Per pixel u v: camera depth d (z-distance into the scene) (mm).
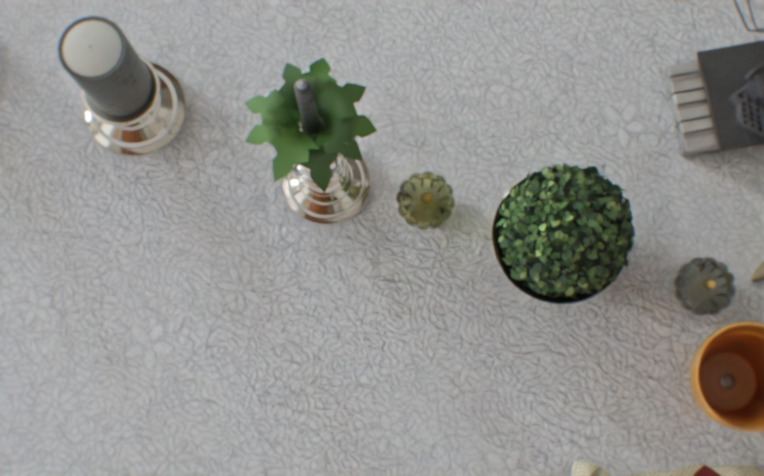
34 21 1721
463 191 1681
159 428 1623
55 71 1708
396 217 1674
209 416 1626
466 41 1719
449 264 1663
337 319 1649
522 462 1617
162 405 1628
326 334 1646
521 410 1629
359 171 1663
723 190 1682
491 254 1666
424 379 1636
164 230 1670
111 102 1523
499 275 1661
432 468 1615
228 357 1639
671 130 1697
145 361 1638
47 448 1617
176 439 1620
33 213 1673
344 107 1340
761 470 1612
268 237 1668
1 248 1664
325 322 1648
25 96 1702
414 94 1705
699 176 1686
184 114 1688
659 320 1650
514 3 1729
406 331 1647
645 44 1719
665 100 1704
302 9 1726
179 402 1629
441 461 1617
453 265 1663
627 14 1726
